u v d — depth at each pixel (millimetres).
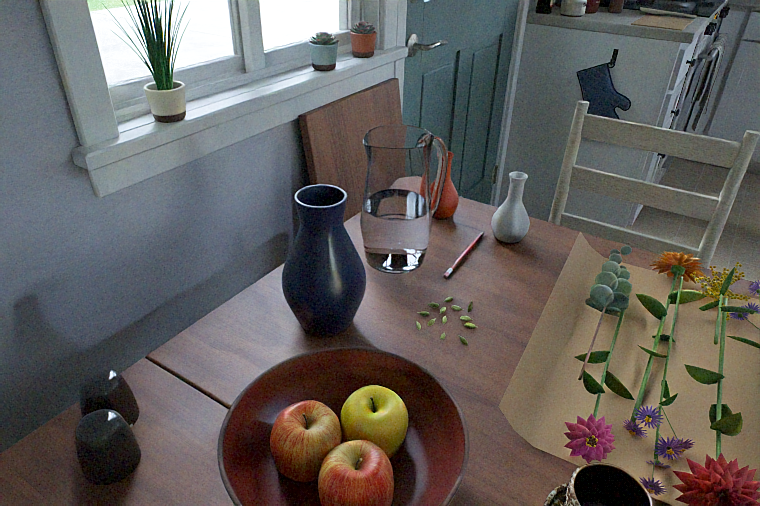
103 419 580
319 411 586
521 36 2264
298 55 1292
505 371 748
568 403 700
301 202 729
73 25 787
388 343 791
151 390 707
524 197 2622
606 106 2204
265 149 1225
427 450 616
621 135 1260
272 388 646
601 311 845
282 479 588
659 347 793
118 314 1032
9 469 606
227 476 527
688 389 724
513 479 608
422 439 629
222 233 1195
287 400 656
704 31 2320
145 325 1095
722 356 728
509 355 775
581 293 888
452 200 1075
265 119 1176
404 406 604
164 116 951
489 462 626
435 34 1709
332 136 1333
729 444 651
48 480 596
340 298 739
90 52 819
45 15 760
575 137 1309
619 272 904
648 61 2084
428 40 1684
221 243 1202
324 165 1328
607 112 2211
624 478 548
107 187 915
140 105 984
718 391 681
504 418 680
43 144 821
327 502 524
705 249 1248
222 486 594
